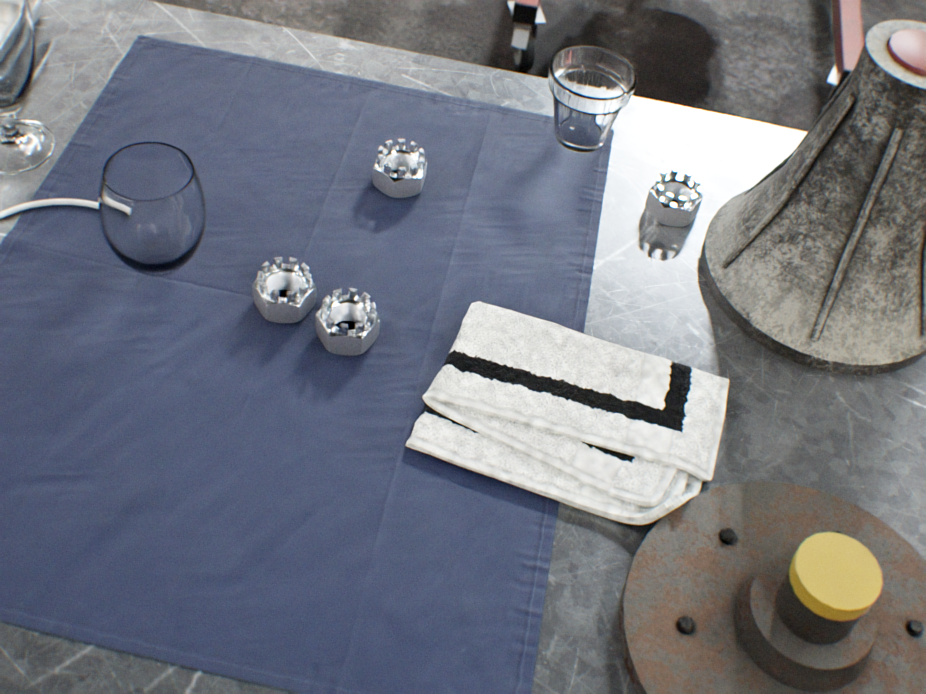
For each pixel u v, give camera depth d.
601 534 0.914
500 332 1.014
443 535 0.898
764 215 1.064
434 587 0.868
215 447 0.929
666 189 1.167
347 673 0.817
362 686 0.812
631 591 0.860
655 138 1.240
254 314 1.023
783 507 0.918
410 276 1.072
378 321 1.003
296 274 1.028
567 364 1.000
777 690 0.813
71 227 1.069
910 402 1.035
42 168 1.117
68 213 1.080
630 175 1.197
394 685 0.815
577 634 0.856
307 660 0.820
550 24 2.882
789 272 1.038
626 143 1.230
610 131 1.239
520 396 0.973
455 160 1.183
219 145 1.162
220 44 1.270
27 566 0.844
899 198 0.978
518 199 1.155
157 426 0.936
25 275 1.025
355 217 1.115
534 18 2.623
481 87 1.267
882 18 3.065
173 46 1.259
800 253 1.030
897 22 0.971
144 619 0.827
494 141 1.209
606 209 1.160
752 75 2.831
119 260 1.048
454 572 0.878
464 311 1.051
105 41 1.254
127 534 0.870
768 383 1.033
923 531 0.946
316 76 1.249
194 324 1.009
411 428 0.961
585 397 0.980
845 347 1.040
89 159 1.130
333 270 1.067
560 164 1.196
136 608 0.832
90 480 0.897
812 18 3.027
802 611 0.795
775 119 2.726
